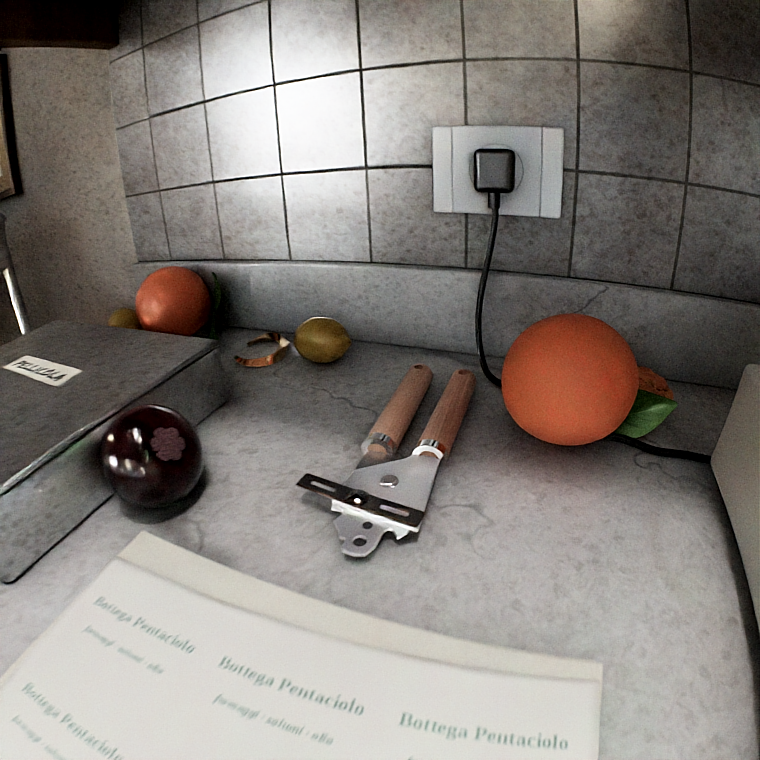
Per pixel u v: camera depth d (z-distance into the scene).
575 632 0.171
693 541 0.205
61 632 0.158
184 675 0.148
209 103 0.441
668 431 0.303
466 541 0.232
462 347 0.449
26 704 0.120
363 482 0.264
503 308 0.413
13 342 0.408
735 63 0.233
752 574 0.157
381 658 0.157
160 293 0.473
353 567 0.221
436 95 0.356
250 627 0.172
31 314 0.836
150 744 0.117
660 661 0.147
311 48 0.373
